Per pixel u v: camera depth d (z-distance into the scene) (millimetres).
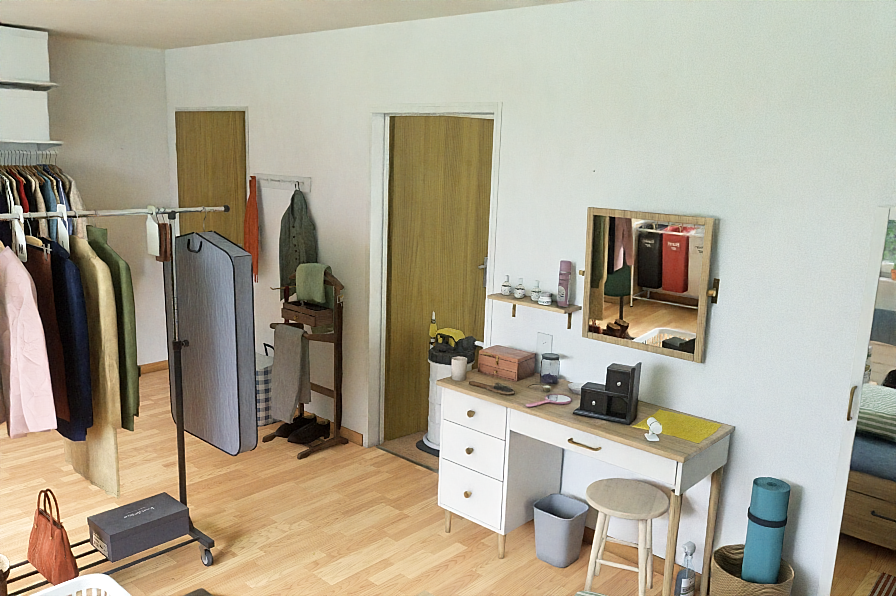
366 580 3188
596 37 3196
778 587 2721
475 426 3343
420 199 4516
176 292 3127
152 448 4461
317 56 4422
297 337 4306
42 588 3050
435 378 4467
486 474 3336
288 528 3594
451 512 3583
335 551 3406
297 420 4622
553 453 3516
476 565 3333
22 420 2572
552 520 3293
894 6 2462
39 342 2484
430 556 3392
